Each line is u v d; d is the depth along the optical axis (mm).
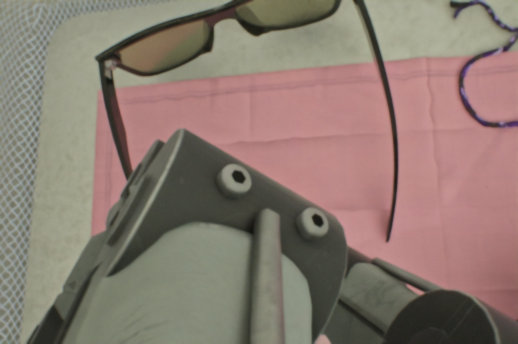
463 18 256
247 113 272
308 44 274
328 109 262
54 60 313
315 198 253
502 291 223
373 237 242
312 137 260
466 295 51
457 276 227
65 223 285
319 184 254
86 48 309
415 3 264
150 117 286
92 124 296
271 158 263
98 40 308
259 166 264
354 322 65
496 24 251
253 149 267
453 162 239
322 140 259
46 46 316
